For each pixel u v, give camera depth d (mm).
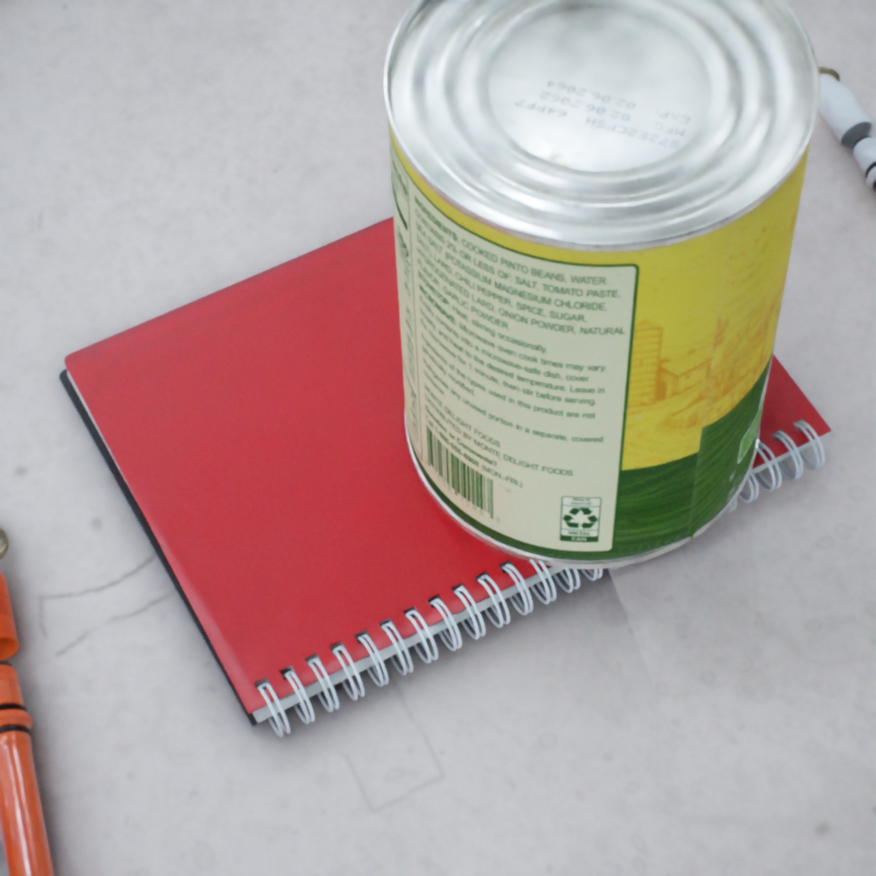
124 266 468
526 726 412
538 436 384
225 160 484
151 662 418
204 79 497
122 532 433
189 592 417
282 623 413
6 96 493
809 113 355
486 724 412
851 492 440
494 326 362
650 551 419
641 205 343
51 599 424
